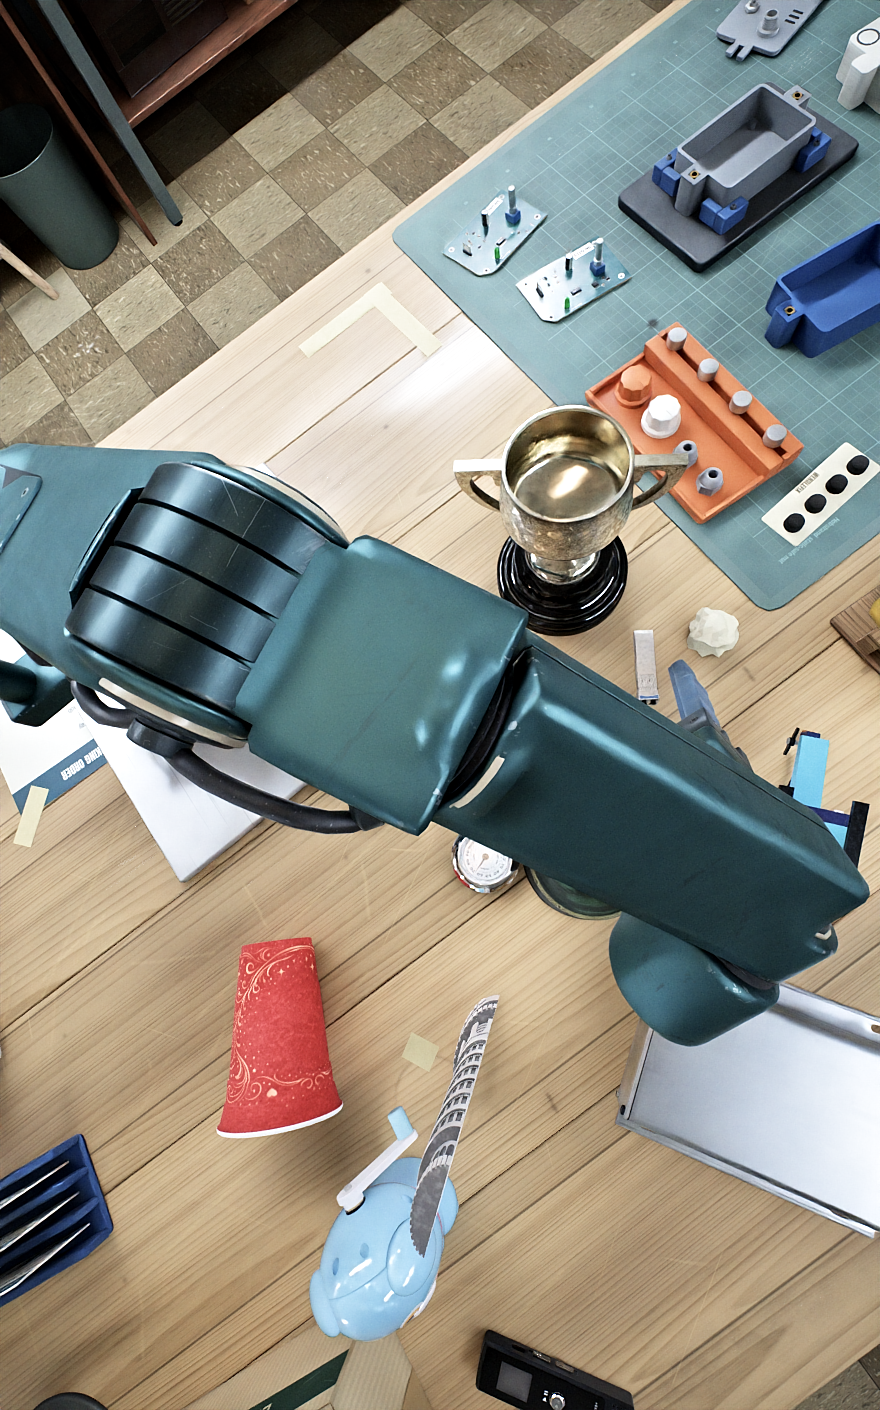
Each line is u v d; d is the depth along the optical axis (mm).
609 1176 389
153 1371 410
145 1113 446
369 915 449
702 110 545
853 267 486
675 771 145
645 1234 380
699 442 476
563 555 357
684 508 469
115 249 1887
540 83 1743
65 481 193
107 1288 425
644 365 498
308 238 1767
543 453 383
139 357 1780
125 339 1804
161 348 1773
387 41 1879
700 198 504
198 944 465
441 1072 418
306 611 136
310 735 134
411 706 135
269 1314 405
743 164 511
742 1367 358
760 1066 359
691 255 505
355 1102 424
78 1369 418
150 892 481
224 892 470
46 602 165
